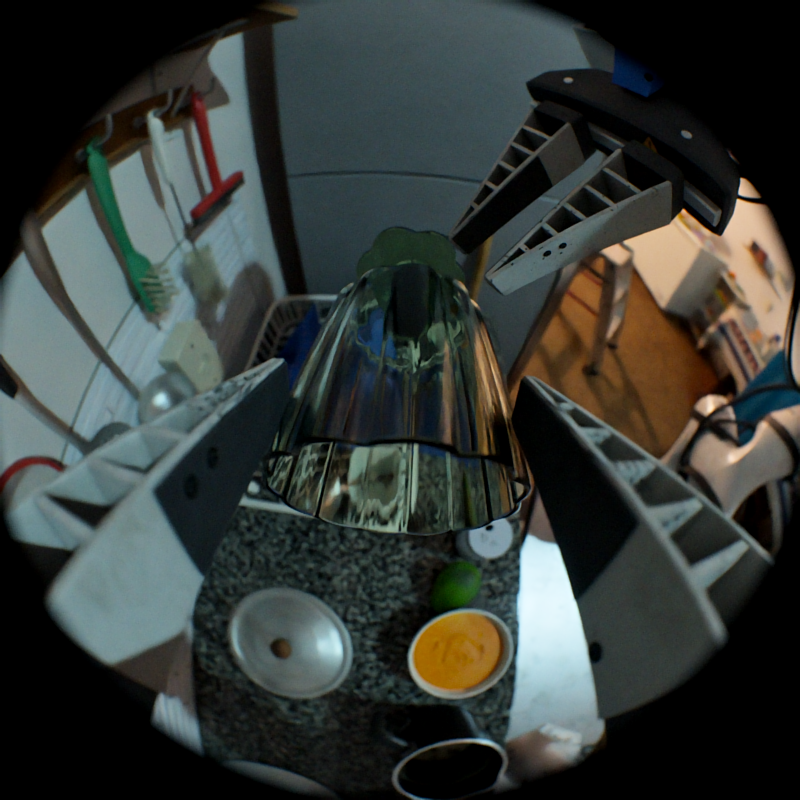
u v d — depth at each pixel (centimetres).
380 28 24.0
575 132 10.0
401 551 46.2
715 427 32.1
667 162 6.7
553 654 44.3
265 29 26.8
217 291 41.4
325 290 77.6
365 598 41.8
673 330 224.7
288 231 78.8
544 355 193.5
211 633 35.1
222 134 35.4
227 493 6.0
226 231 46.5
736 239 142.5
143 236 27.0
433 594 39.9
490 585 43.2
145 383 31.9
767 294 117.2
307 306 73.3
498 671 31.1
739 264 148.2
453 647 34.3
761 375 88.2
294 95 35.1
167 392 33.3
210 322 47.1
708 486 28.6
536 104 11.7
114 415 26.2
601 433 6.2
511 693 31.9
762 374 87.2
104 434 21.6
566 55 23.0
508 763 25.2
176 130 24.3
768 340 122.4
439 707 30.4
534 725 33.9
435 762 23.1
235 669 32.1
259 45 29.2
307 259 69.1
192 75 16.4
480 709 30.5
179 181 30.2
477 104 36.5
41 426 14.8
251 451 7.3
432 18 21.7
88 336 19.3
